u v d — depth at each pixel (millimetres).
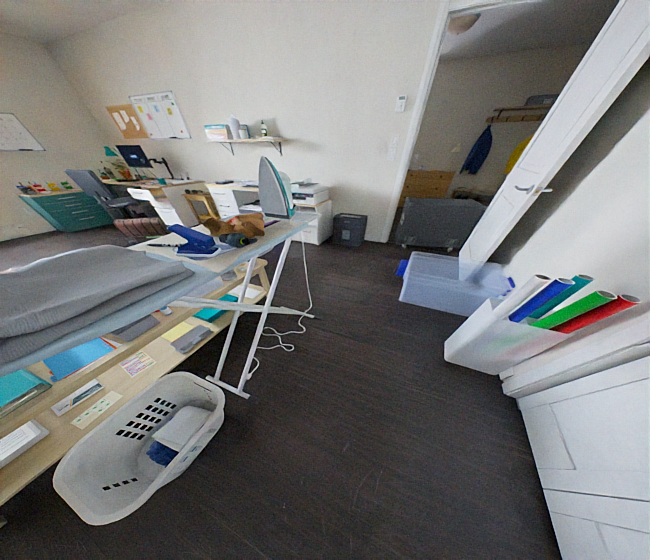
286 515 655
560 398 758
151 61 2109
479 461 769
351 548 601
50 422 789
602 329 673
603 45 1025
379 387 1008
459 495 693
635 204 725
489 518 650
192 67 2005
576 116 988
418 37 1368
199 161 2781
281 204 804
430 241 2251
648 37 716
